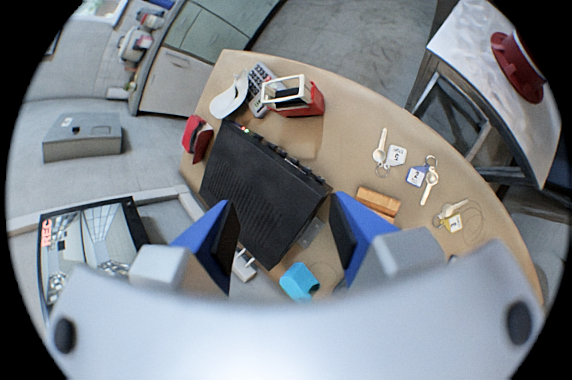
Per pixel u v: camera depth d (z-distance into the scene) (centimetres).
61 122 19.5
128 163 46.1
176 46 67.2
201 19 62.6
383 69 74.6
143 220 35.2
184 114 113.1
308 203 29.3
